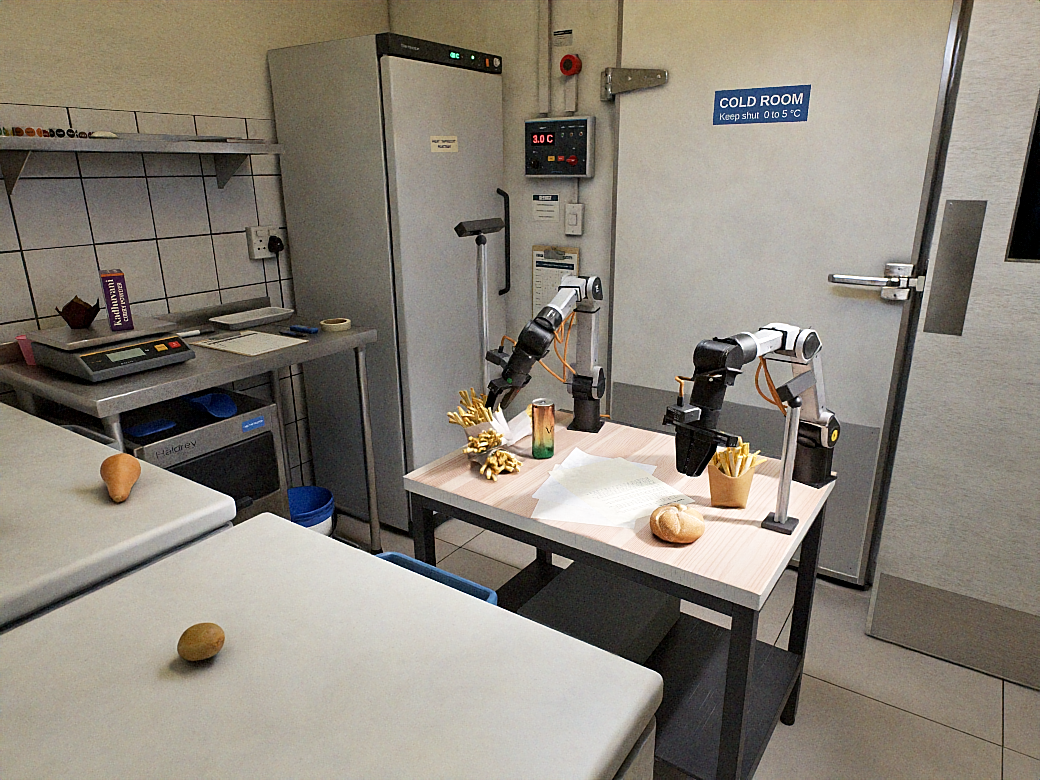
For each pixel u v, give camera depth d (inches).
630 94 94.76
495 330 115.29
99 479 54.07
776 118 85.30
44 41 77.61
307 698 31.49
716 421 48.84
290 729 29.75
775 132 85.80
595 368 73.22
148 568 41.91
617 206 100.14
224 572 41.44
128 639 35.56
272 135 103.36
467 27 110.05
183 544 48.90
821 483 62.11
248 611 37.76
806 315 89.43
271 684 32.36
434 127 95.14
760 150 87.32
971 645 79.61
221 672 33.16
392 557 44.15
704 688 65.31
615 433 74.61
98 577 43.67
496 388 63.16
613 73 94.68
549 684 32.25
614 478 63.62
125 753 28.58
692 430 49.42
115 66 84.07
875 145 80.20
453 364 107.39
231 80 96.67
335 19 109.35
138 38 85.71
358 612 37.61
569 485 62.27
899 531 80.82
